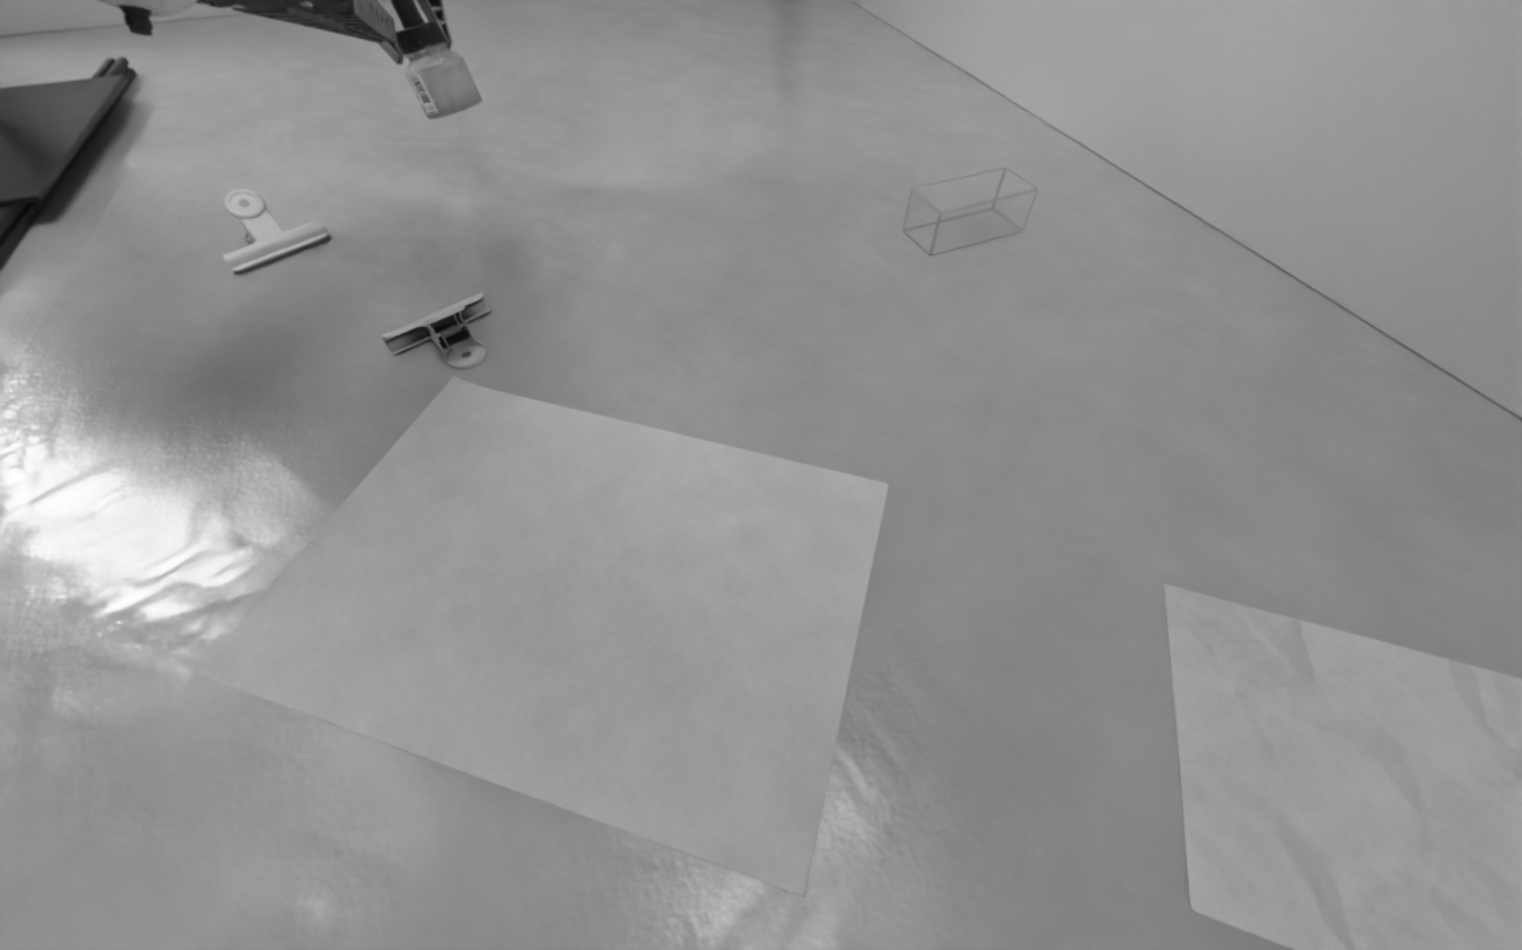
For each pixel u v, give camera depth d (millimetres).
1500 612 316
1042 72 682
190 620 307
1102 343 450
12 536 337
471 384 413
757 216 560
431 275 497
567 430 390
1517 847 249
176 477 364
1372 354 444
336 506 352
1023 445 386
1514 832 252
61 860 243
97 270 498
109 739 271
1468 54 382
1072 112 660
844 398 411
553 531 342
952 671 294
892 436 390
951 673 293
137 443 381
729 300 479
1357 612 315
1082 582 325
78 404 402
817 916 233
